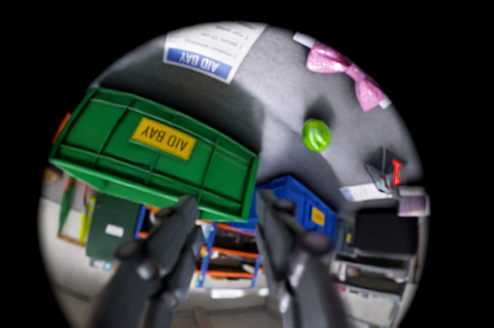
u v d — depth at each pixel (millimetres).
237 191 271
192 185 221
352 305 1526
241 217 265
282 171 346
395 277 960
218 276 2055
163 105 176
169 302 61
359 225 397
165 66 107
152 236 58
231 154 259
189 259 83
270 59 92
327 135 149
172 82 138
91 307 1081
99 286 1443
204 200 233
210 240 1964
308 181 355
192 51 87
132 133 156
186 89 153
